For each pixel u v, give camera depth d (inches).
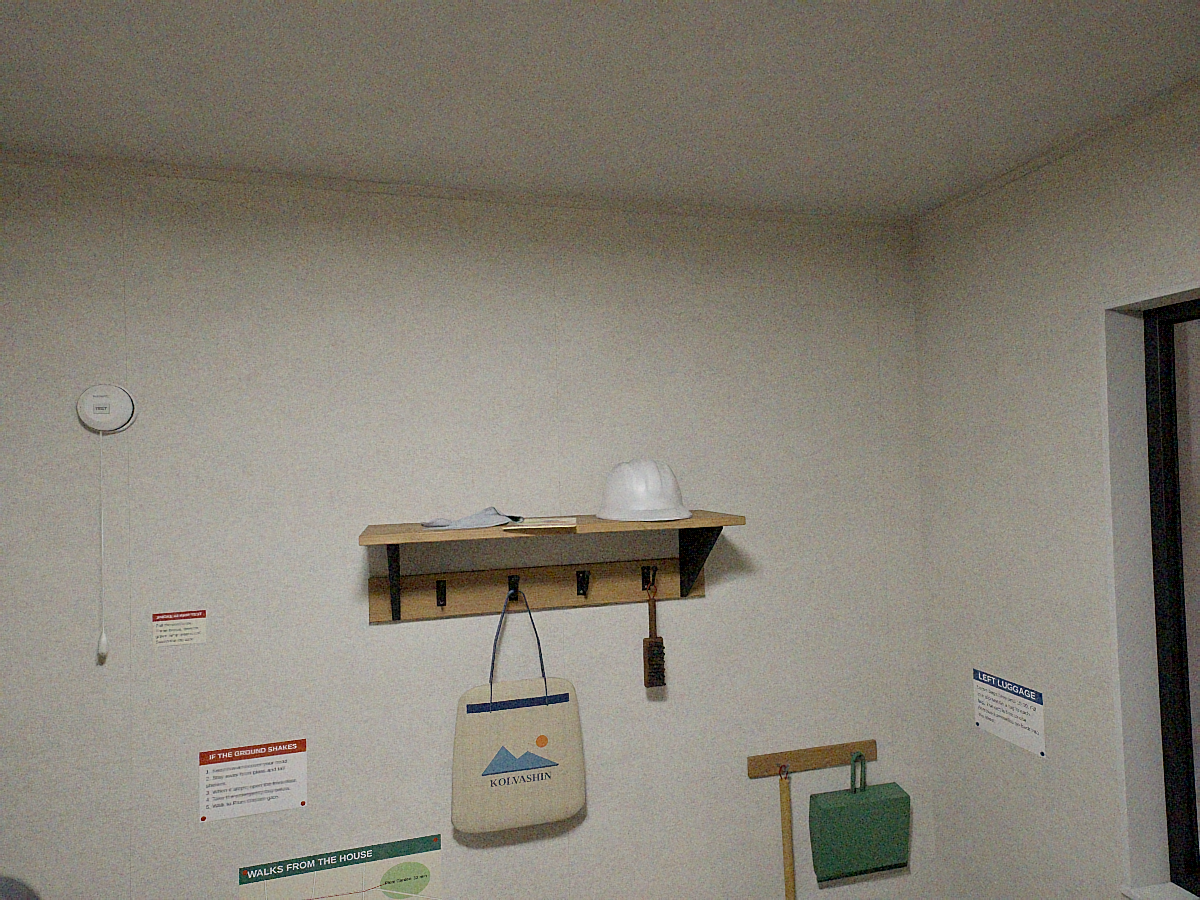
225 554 61.85
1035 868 66.97
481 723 63.93
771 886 74.54
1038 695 65.68
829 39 45.23
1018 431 67.22
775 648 75.26
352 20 42.12
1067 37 46.15
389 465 65.49
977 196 71.26
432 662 66.13
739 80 49.65
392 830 64.96
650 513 61.29
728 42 45.17
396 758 65.16
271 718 62.54
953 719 76.34
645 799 71.20
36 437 58.52
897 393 79.79
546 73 48.08
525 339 69.00
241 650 62.03
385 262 65.78
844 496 77.79
